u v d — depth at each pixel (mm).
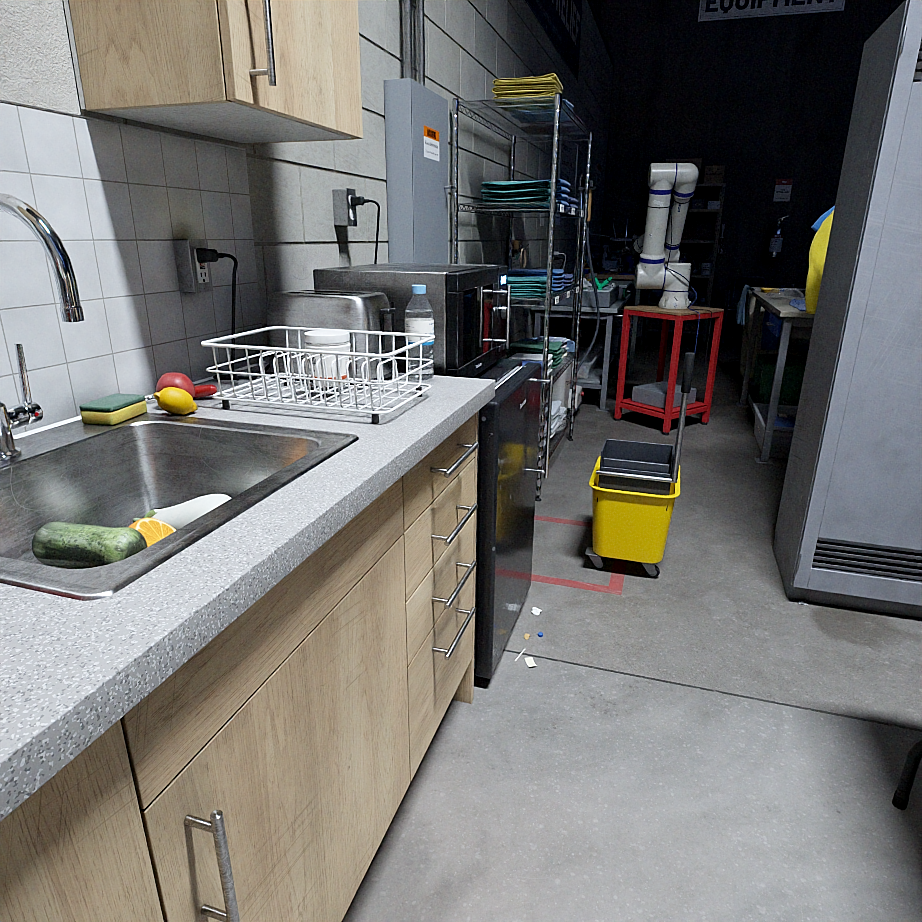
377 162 2152
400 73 2245
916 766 1415
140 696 510
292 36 1116
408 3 2132
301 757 864
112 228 1164
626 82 7833
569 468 3598
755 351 5100
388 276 1560
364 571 996
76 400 1131
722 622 2167
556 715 1740
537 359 3218
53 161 1040
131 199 1197
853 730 1692
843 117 7294
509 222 3784
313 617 854
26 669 486
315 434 1058
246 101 1020
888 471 2040
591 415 4670
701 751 1620
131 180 1192
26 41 985
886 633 2111
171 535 699
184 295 1355
